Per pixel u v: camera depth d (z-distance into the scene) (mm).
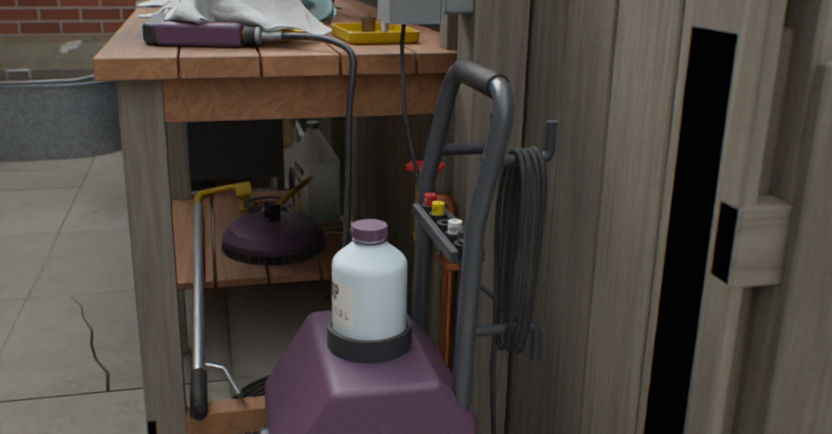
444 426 1057
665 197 931
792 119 803
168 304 1437
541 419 1332
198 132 3141
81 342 2206
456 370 1046
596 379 1128
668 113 918
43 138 3973
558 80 1197
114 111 4125
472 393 1449
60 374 2043
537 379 1340
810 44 774
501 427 1484
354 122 2886
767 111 774
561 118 1194
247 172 3228
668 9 904
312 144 2536
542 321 1307
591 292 1136
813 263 813
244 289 2554
